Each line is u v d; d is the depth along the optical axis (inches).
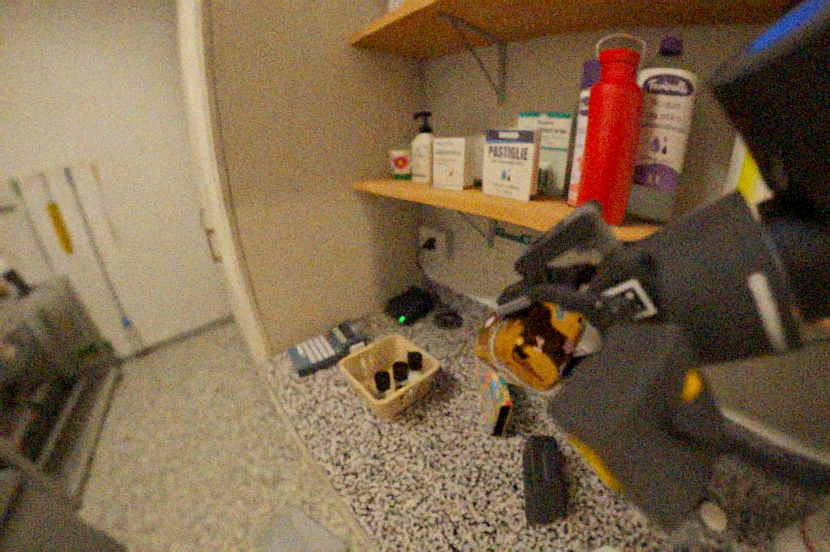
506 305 7.81
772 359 12.71
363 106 24.97
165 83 53.97
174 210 68.38
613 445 2.50
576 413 3.09
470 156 20.50
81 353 55.20
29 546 14.20
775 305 2.45
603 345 3.72
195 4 13.54
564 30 16.05
